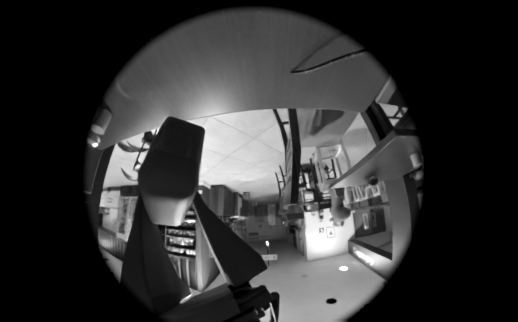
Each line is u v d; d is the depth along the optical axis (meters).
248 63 0.132
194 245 2.929
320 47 0.102
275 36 0.097
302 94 0.179
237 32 0.091
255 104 0.202
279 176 2.956
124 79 0.105
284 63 0.131
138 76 0.112
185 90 0.160
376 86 0.132
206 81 0.152
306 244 4.070
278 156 1.978
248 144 1.624
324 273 2.697
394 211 1.505
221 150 1.734
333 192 1.402
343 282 1.981
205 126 1.242
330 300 1.508
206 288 2.319
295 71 0.137
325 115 0.566
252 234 8.880
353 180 0.737
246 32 0.092
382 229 3.437
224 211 3.216
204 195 3.018
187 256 2.549
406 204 1.186
